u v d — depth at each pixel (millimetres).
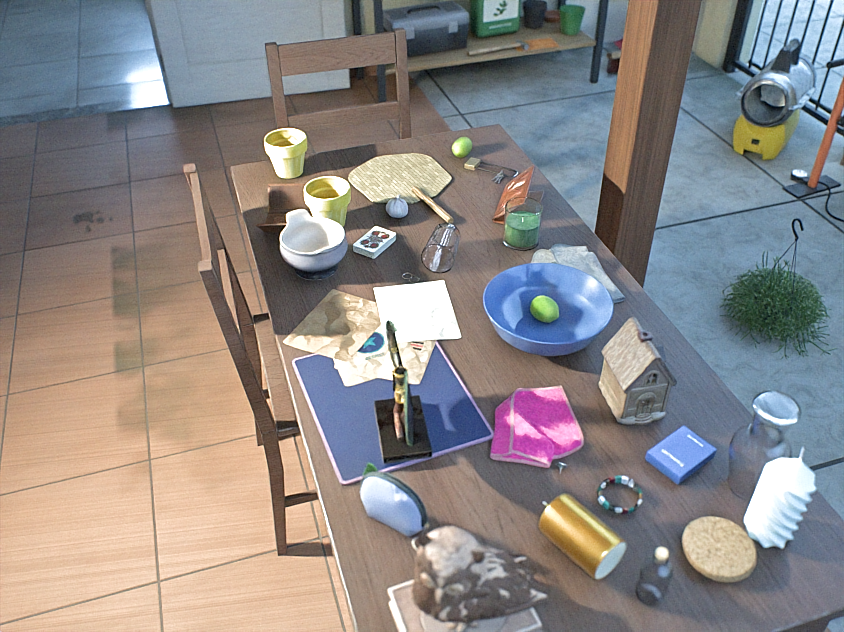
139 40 4759
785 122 3462
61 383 2530
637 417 1356
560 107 3997
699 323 2714
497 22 4072
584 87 4175
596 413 1379
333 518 1219
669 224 3179
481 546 1009
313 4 3892
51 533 2096
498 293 1555
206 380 2529
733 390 2468
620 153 2084
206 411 2426
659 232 3138
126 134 3835
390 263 1723
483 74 4319
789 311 2565
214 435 2351
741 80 4219
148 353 2630
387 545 1181
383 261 1729
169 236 3158
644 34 1867
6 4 5282
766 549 1168
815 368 2538
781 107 3647
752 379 2504
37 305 2832
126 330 2721
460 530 981
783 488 1095
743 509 1222
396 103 2476
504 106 4015
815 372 2524
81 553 2048
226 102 4089
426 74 4327
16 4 5280
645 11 1844
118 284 2920
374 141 3744
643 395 1327
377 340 1520
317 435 1348
